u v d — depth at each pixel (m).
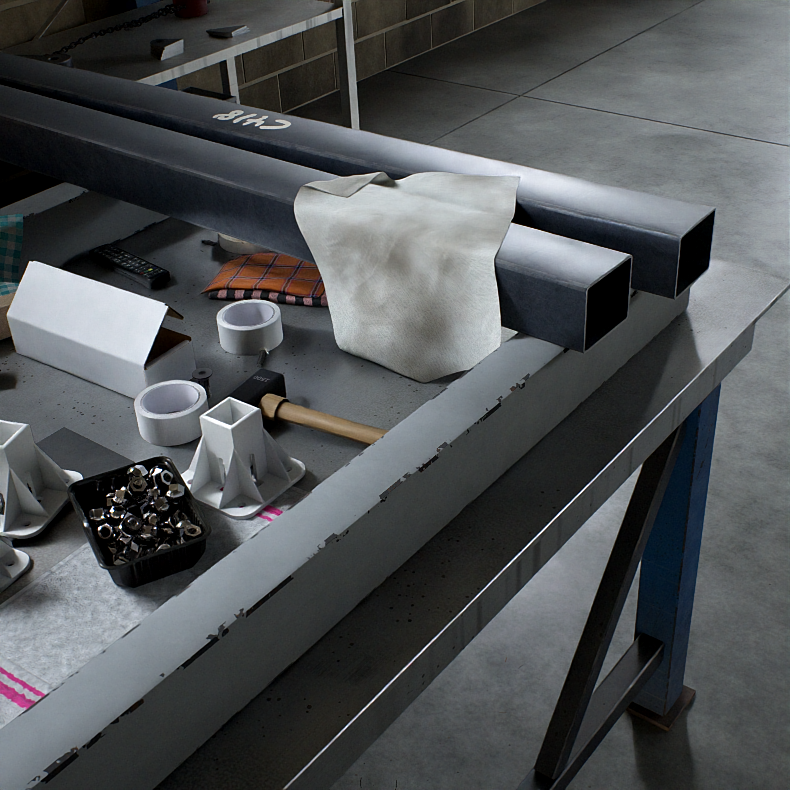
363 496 1.269
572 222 1.654
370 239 1.647
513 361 1.496
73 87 2.251
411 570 1.342
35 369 1.773
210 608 1.129
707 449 1.945
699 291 1.887
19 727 1.012
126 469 1.451
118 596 1.321
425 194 1.755
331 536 1.215
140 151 1.932
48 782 0.970
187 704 1.093
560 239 1.569
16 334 1.789
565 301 1.478
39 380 1.744
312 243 1.726
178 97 2.168
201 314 1.899
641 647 2.141
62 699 1.037
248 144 1.988
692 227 1.585
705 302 1.854
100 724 1.011
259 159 1.876
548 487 1.463
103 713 1.021
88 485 1.433
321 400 1.660
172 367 1.679
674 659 2.179
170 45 3.723
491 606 1.436
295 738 1.140
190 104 2.130
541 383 1.493
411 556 1.363
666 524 2.010
